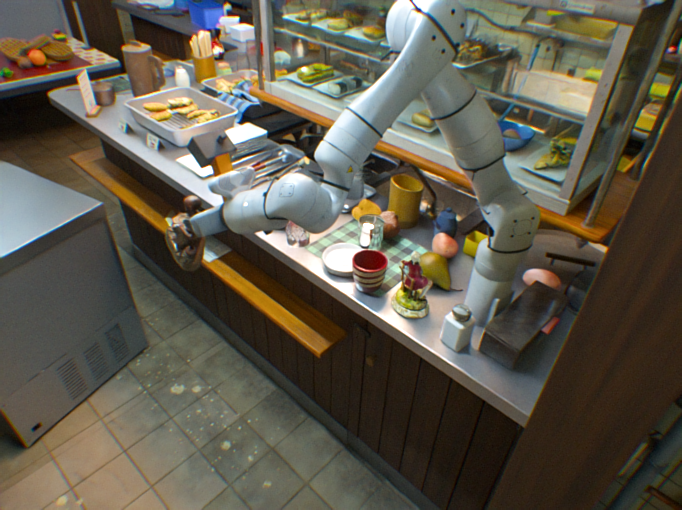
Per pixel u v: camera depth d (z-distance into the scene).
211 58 2.280
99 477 1.770
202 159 0.801
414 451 1.563
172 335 2.324
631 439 0.708
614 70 0.965
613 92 1.047
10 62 3.213
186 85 2.232
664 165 0.521
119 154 2.230
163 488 1.747
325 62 1.881
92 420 1.951
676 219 0.537
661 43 0.886
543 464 0.863
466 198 1.916
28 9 3.462
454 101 0.789
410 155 1.401
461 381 1.030
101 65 3.248
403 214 1.386
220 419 1.975
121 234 2.943
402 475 1.693
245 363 2.206
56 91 2.176
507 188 0.967
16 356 1.671
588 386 0.719
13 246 1.548
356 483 1.787
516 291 1.220
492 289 1.044
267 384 2.118
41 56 3.118
